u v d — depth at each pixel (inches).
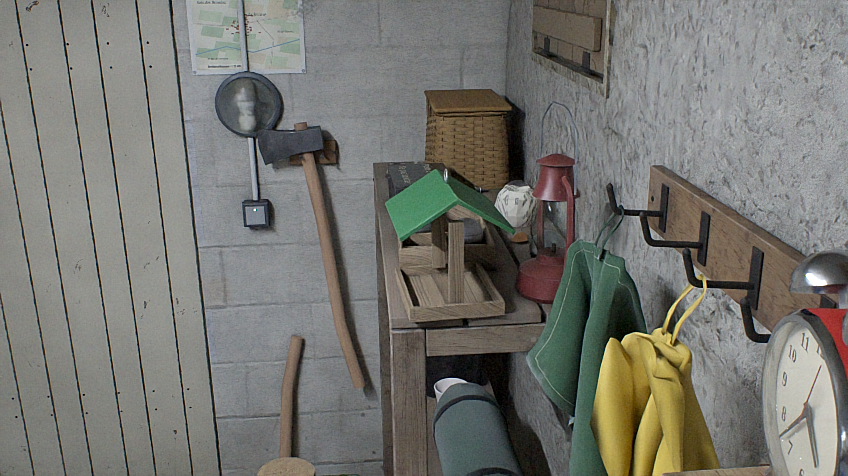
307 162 95.32
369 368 107.38
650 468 36.38
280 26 92.86
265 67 94.12
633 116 52.71
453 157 83.48
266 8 92.13
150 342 106.95
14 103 96.16
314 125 96.90
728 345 39.76
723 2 38.80
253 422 108.38
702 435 35.36
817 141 31.73
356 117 97.04
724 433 40.54
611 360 36.20
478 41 95.47
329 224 100.82
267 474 78.40
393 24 94.06
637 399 37.03
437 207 51.55
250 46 93.25
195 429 111.45
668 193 44.12
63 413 109.01
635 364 36.82
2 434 109.19
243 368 105.79
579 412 46.83
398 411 55.67
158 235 102.60
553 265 55.94
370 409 109.24
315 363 106.44
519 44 88.15
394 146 98.54
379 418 109.75
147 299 105.09
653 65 48.68
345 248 102.06
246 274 101.95
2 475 111.07
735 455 39.54
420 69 95.91
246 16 92.21
